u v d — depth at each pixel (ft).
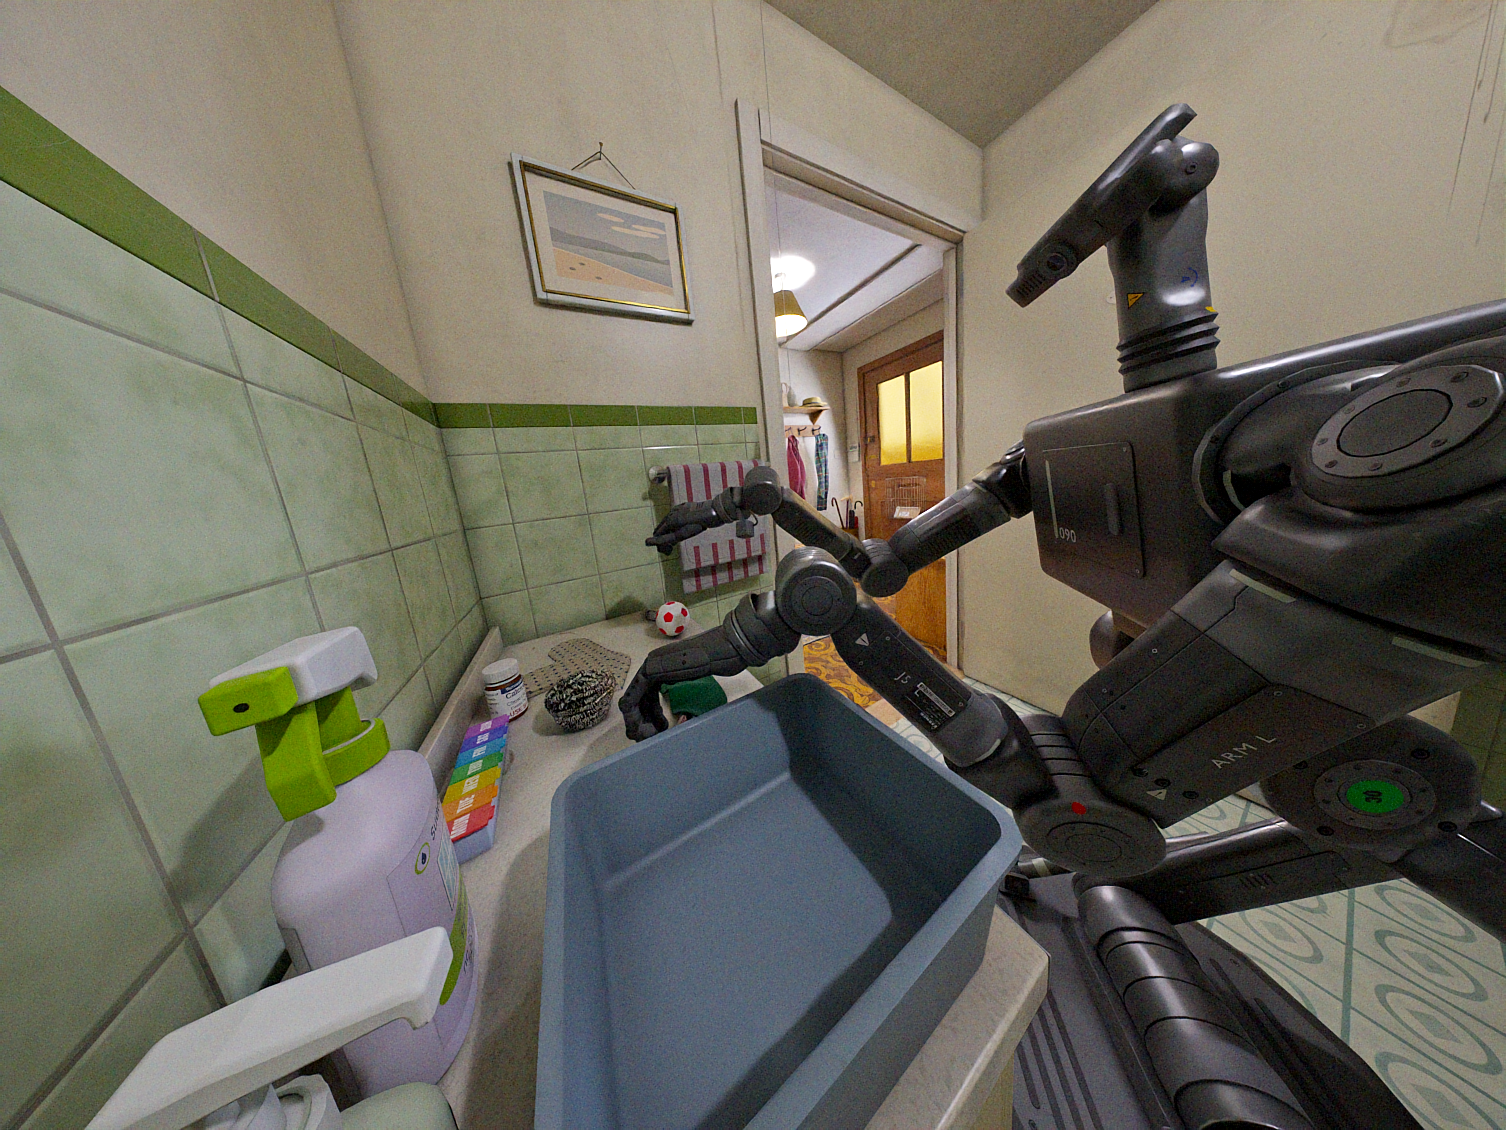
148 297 0.645
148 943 0.488
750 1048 0.578
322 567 0.954
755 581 3.424
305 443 0.978
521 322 2.328
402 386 1.716
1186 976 1.490
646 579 2.886
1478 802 0.837
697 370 2.957
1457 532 0.489
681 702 1.518
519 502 2.399
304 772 0.461
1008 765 0.915
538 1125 0.365
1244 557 0.707
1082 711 0.944
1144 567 1.059
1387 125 2.270
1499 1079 1.786
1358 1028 1.979
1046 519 1.572
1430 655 0.542
